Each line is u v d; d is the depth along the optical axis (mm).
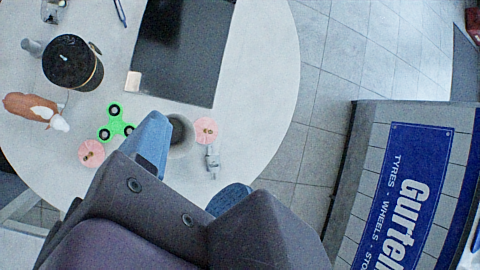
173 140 468
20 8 341
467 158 764
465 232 673
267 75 516
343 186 1421
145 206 58
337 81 1461
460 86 2007
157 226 57
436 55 1809
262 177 1373
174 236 59
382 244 1071
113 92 426
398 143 1111
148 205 59
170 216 63
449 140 854
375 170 1222
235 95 500
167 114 387
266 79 517
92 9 392
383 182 1155
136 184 60
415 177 987
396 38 1606
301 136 1421
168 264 50
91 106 416
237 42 488
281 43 518
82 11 386
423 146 974
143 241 50
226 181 516
